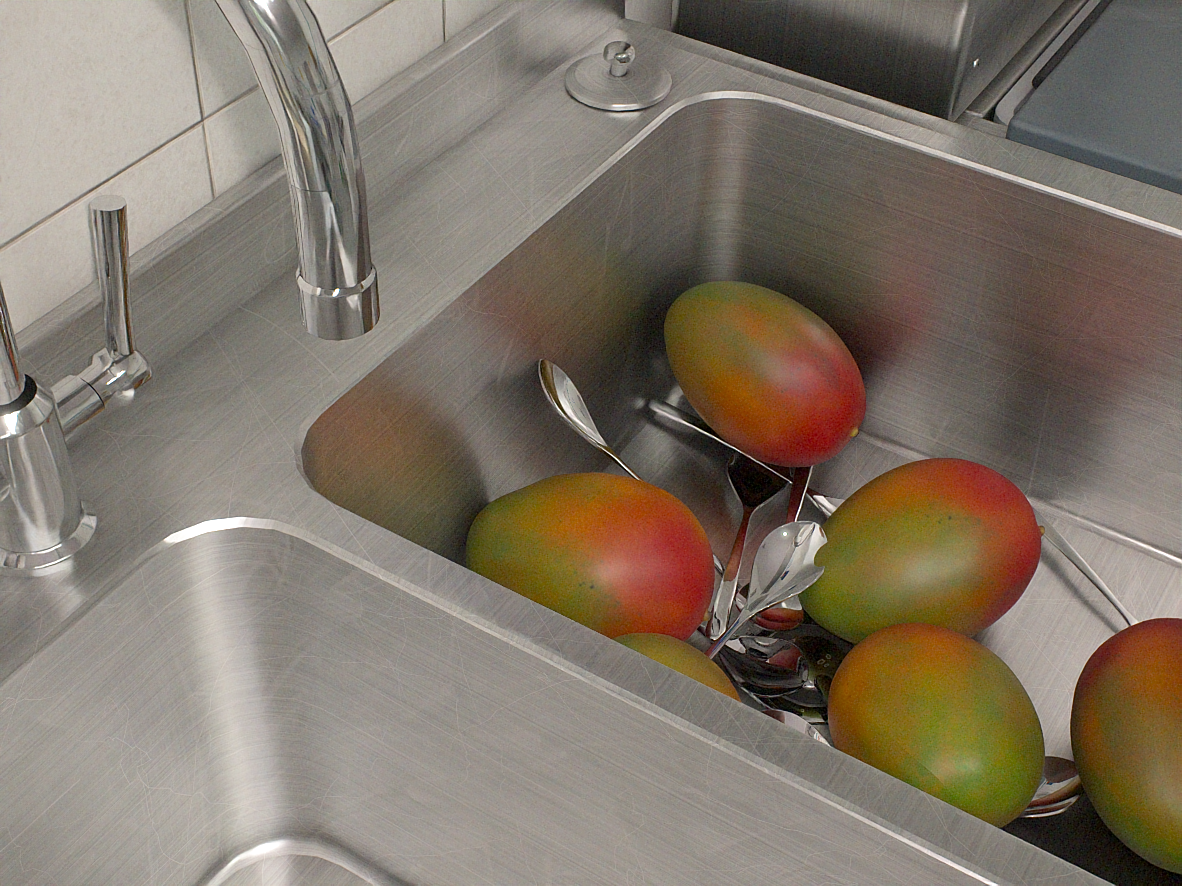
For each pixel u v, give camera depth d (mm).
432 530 953
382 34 923
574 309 1014
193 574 765
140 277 797
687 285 1133
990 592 953
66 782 742
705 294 1076
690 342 1071
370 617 756
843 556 964
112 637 736
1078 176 991
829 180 1059
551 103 1039
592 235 1002
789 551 989
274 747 847
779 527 991
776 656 986
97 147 765
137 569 736
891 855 648
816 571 973
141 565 738
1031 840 903
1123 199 974
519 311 955
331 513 761
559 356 1017
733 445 1093
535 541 939
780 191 1083
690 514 959
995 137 1019
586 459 1100
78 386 727
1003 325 1045
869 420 1142
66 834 755
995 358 1061
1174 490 1040
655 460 1124
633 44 1098
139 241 814
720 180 1092
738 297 1064
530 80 1047
